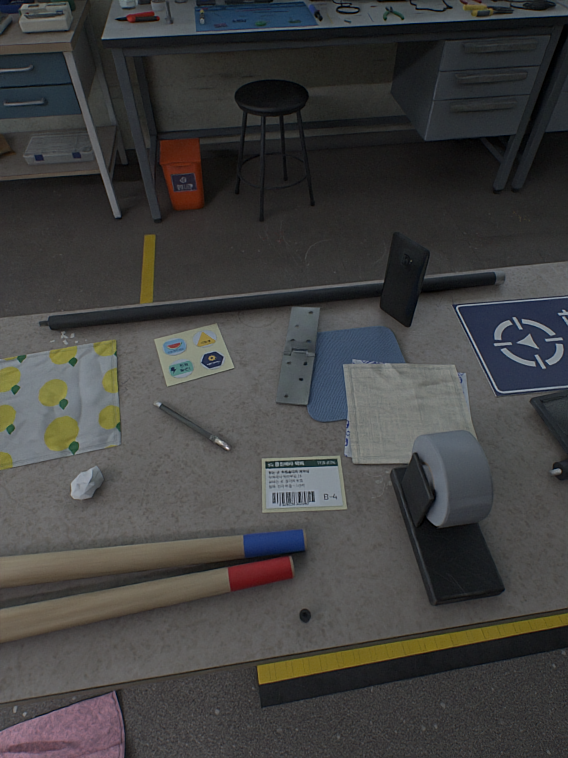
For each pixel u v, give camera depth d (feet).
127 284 6.650
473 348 2.630
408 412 2.349
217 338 2.689
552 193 8.099
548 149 9.091
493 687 3.643
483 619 1.775
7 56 5.819
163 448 2.244
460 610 1.795
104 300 6.442
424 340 2.678
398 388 2.441
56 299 6.459
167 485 2.124
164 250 7.140
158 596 1.747
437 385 2.465
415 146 9.192
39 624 1.687
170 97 8.109
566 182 8.324
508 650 3.772
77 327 2.731
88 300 6.444
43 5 6.027
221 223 7.580
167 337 2.696
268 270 6.830
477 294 2.920
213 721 3.517
